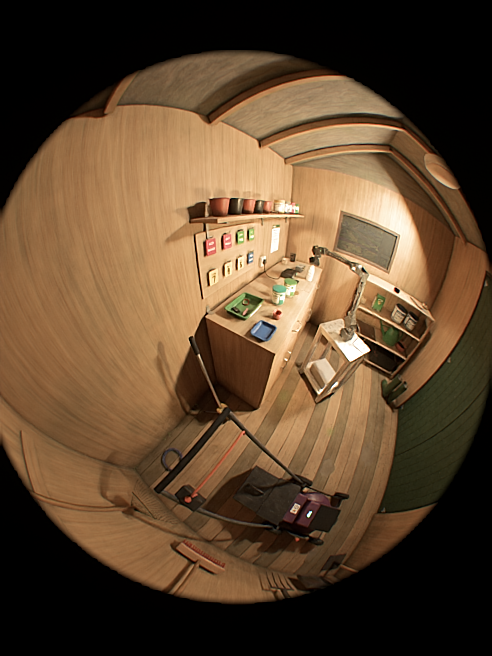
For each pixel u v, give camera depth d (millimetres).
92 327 466
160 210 528
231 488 886
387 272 1244
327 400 1431
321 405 1399
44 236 172
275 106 305
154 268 638
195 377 1278
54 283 272
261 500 661
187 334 1009
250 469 1010
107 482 437
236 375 1261
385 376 1519
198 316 1038
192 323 1013
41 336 257
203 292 971
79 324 409
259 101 269
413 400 882
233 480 940
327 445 1089
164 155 383
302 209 1530
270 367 927
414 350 1072
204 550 350
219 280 1058
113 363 600
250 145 678
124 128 167
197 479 930
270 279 1484
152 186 437
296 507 603
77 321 399
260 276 1532
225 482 925
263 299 1141
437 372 615
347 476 806
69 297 344
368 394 1391
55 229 202
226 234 895
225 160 628
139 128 212
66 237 255
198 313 1027
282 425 1292
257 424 1315
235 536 543
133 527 250
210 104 265
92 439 517
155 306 723
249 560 330
